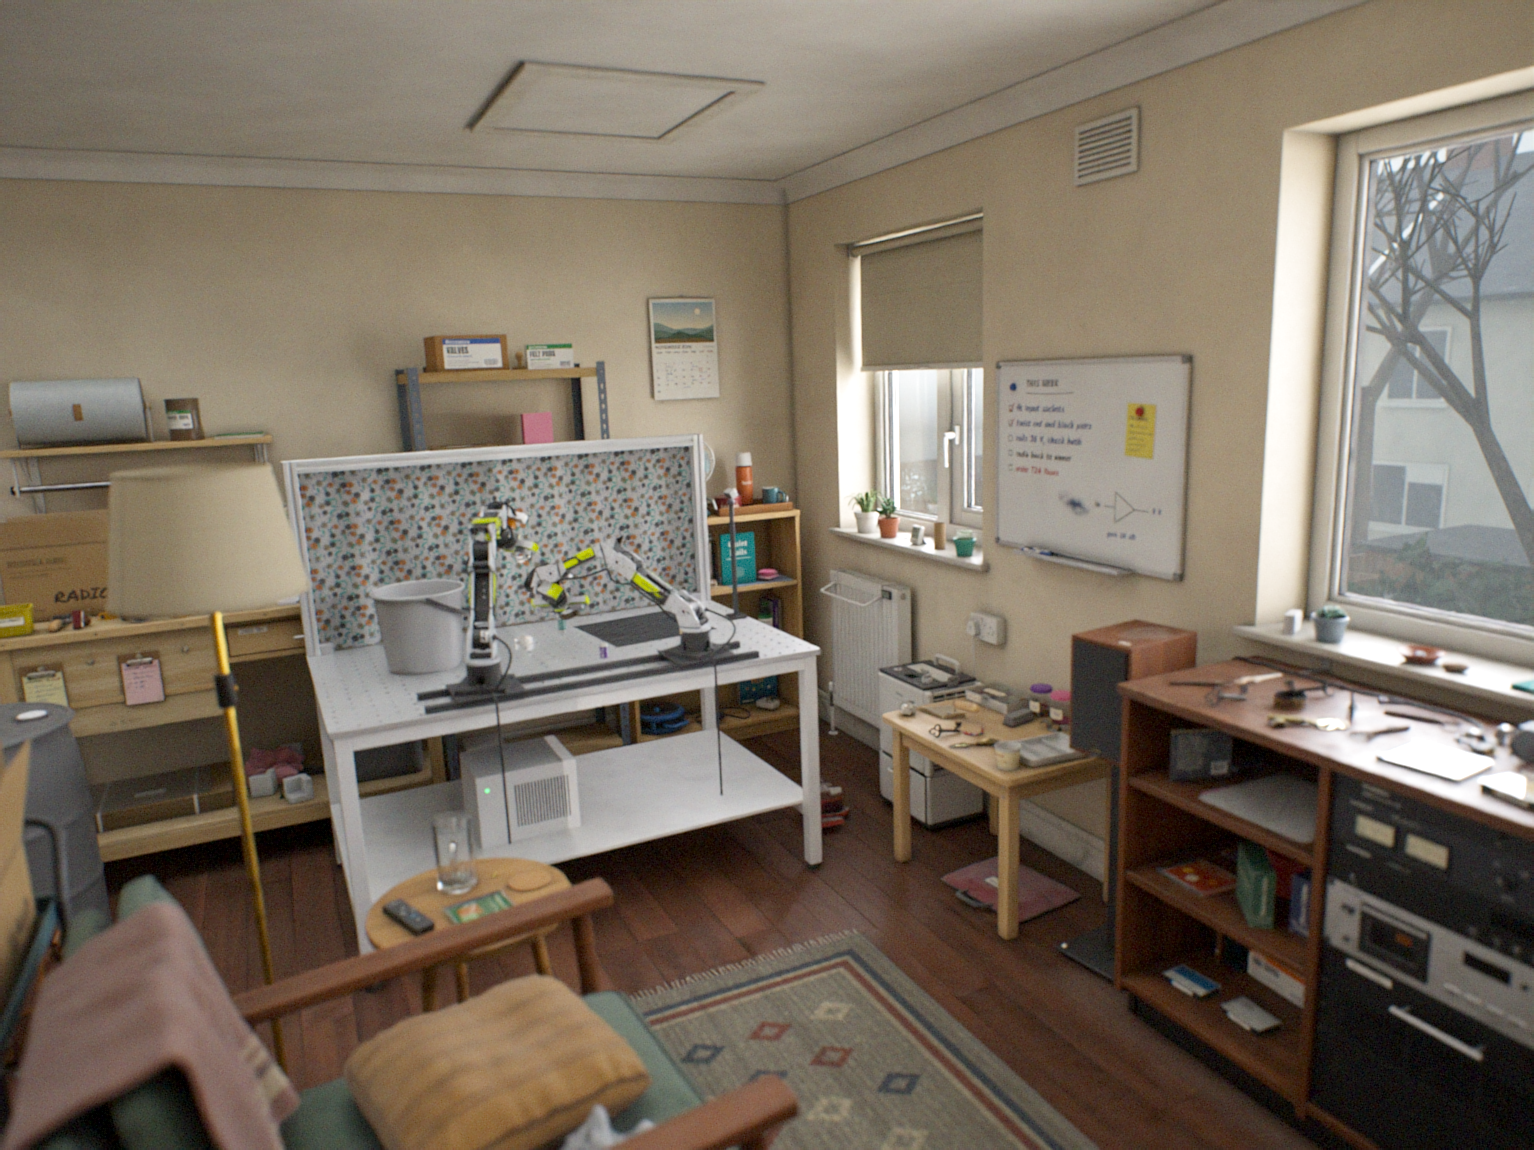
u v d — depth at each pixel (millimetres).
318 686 3081
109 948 1384
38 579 3336
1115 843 2778
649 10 2338
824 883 3329
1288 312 2518
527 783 3164
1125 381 2934
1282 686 2366
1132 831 2495
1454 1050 1823
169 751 3928
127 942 1384
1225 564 2714
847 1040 2541
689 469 3968
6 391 3532
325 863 3604
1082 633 2698
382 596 3256
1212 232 2627
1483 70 2021
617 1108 1621
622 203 4320
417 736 2773
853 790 4049
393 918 2152
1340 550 2640
